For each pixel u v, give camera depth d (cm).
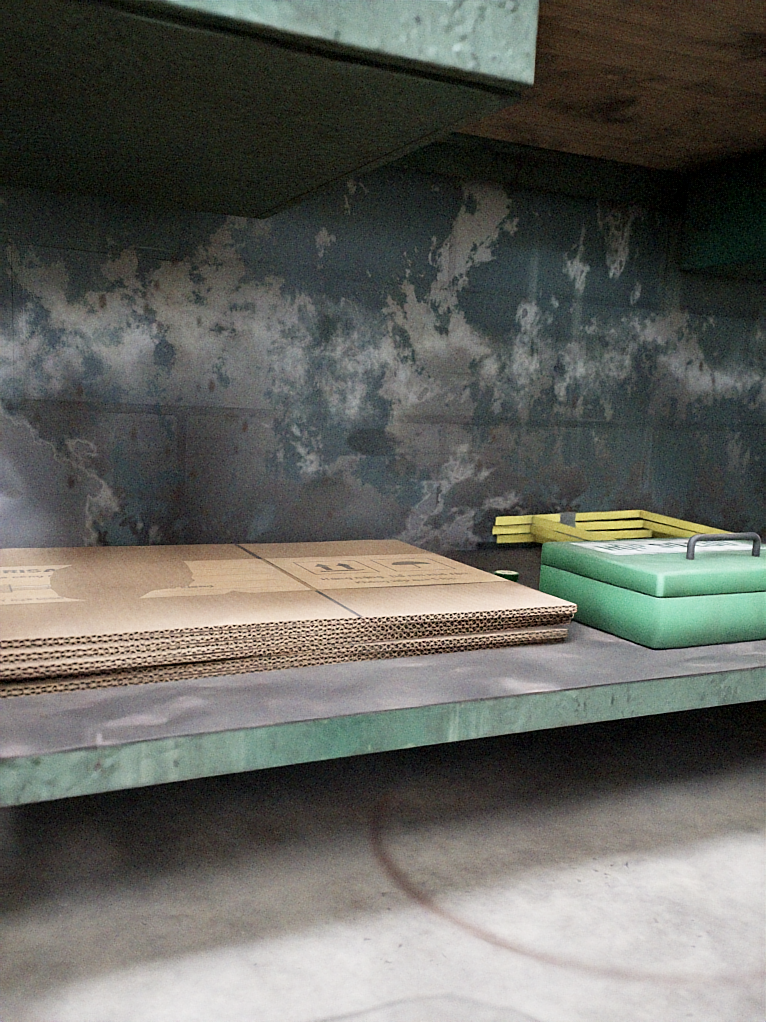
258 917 77.0
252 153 86.6
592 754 115.9
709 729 127.0
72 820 92.9
